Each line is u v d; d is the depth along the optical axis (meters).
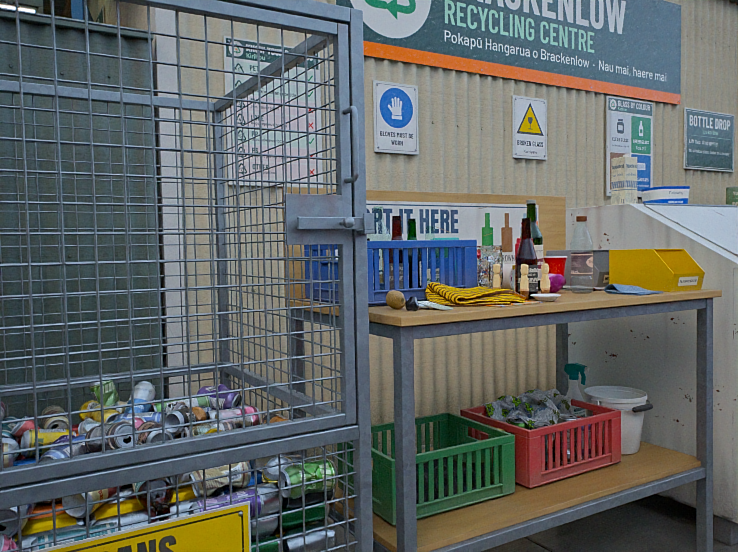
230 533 1.201
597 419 1.934
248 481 1.321
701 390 2.006
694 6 4.016
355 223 1.285
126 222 1.095
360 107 1.310
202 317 2.486
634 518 2.342
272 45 2.572
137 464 1.114
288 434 1.252
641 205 2.404
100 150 2.241
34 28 2.141
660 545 2.131
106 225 2.259
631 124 3.707
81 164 2.213
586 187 3.571
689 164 3.998
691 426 2.208
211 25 2.472
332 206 1.282
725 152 4.189
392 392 2.931
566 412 2.146
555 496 1.752
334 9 1.273
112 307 2.282
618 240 2.432
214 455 1.176
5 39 2.098
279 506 1.259
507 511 1.659
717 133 4.137
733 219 2.512
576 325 2.623
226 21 2.498
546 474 1.834
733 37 4.219
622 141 3.671
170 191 2.391
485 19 3.132
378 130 2.838
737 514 2.084
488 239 2.308
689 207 2.520
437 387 3.082
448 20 3.018
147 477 1.116
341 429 1.311
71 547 1.062
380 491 1.629
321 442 1.288
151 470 1.119
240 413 1.742
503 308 1.529
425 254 1.721
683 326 2.218
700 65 4.041
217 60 2.478
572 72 3.450
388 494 1.580
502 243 2.343
